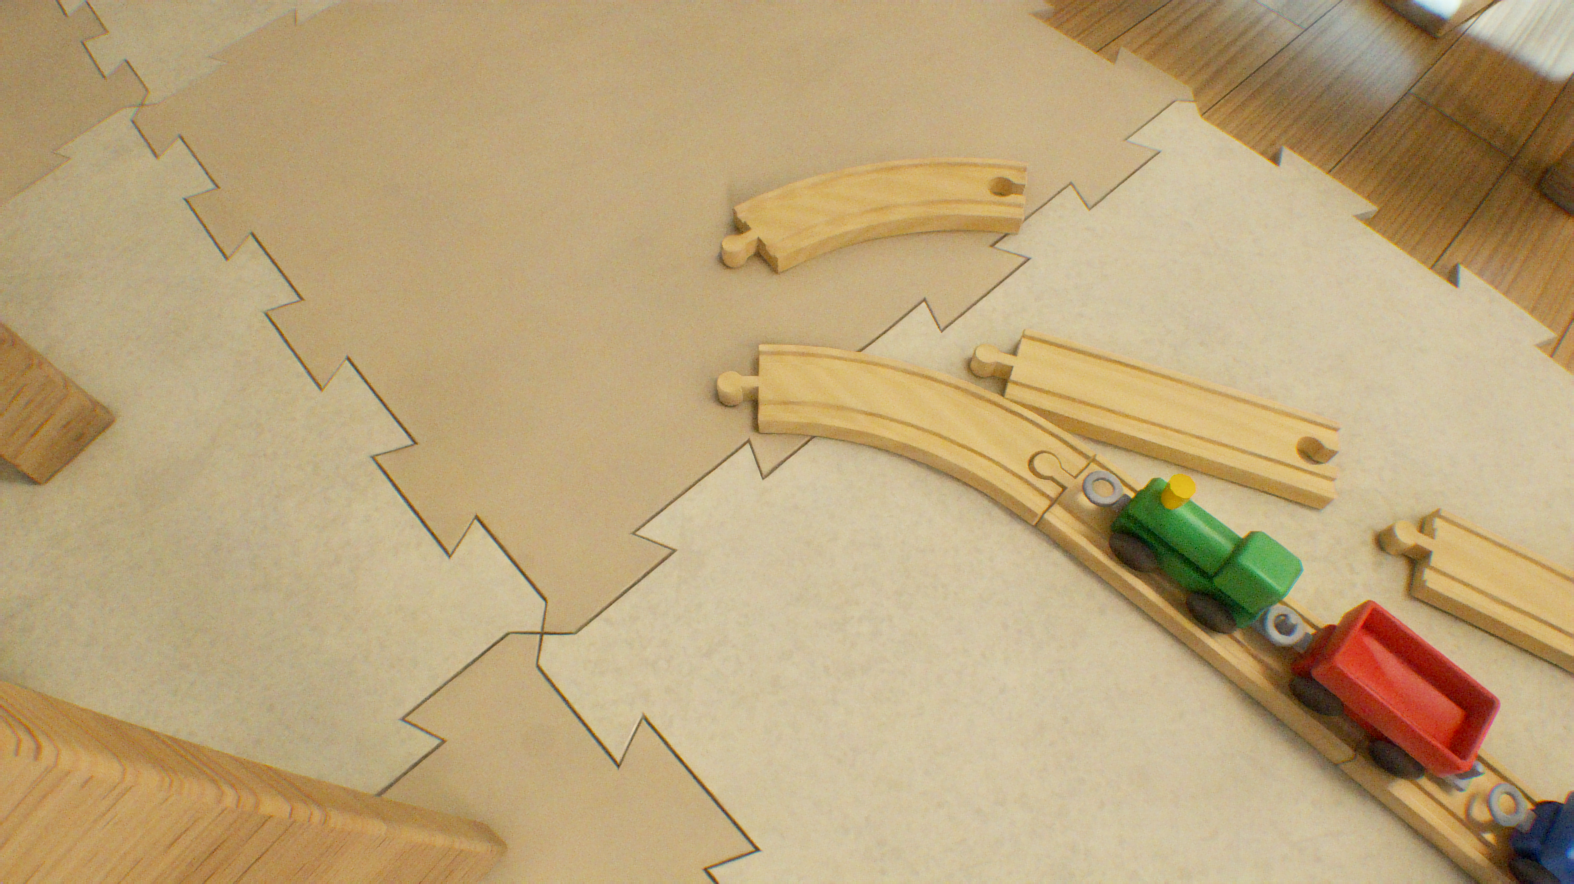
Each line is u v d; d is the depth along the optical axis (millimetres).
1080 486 350
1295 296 410
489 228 433
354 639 333
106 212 446
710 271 418
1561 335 410
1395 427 376
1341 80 500
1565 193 445
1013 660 329
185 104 486
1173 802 303
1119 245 425
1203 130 465
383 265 422
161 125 478
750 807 304
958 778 309
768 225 416
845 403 369
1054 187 443
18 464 348
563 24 510
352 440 375
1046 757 312
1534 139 481
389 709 320
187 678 325
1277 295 411
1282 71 503
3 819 104
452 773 310
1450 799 289
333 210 441
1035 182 445
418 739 315
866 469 367
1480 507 356
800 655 330
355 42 508
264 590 343
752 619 337
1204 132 464
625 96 478
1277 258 422
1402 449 370
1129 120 468
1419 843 293
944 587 342
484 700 322
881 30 504
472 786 308
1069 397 370
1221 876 291
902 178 430
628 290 413
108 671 326
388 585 344
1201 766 309
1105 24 521
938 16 510
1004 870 294
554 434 376
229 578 345
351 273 420
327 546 352
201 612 338
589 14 514
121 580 344
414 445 374
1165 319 404
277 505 361
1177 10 529
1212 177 448
